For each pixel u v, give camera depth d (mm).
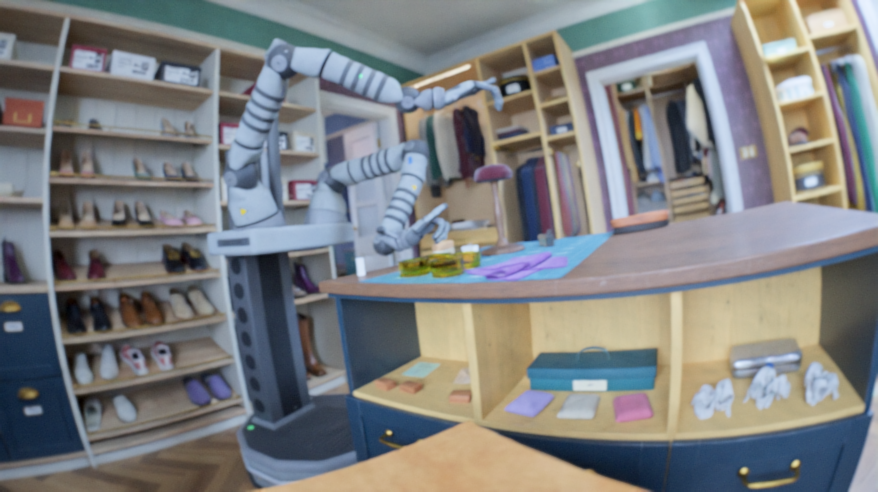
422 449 421
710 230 684
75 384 1087
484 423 663
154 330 1438
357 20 3281
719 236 586
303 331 2306
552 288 576
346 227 1461
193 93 1880
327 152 5462
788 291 532
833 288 414
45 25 1257
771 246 387
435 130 3646
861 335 281
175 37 1768
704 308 659
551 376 740
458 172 3477
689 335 672
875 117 1305
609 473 482
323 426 1227
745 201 2344
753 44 1992
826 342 415
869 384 223
